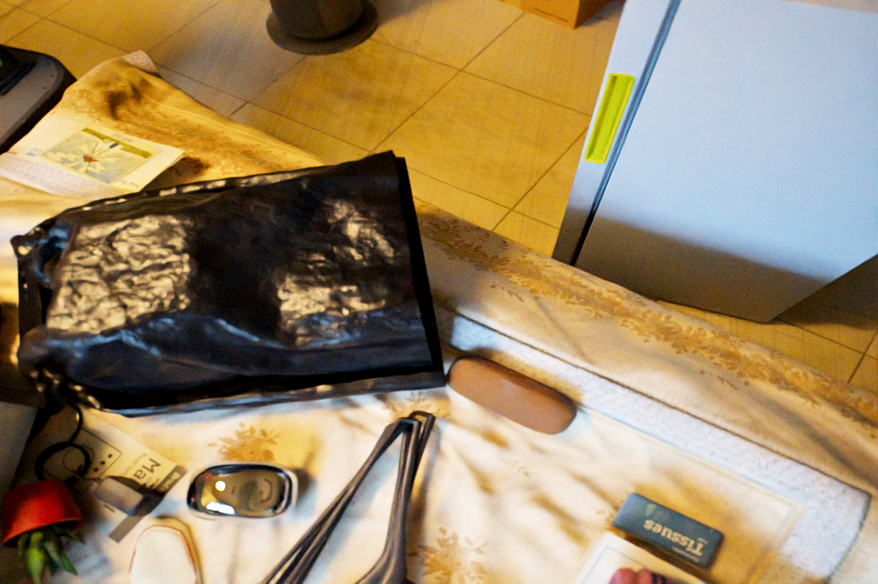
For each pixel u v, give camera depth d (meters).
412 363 0.720
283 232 0.694
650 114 0.773
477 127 1.598
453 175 1.528
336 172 0.729
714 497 0.683
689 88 0.711
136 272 0.653
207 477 0.678
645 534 0.665
